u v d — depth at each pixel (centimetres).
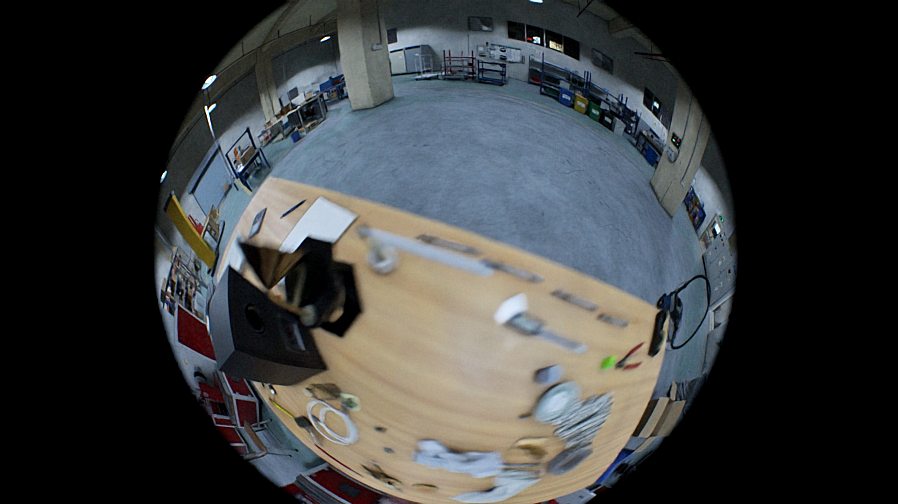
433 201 151.0
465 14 241.9
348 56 176.1
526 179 162.3
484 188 156.4
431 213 145.0
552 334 31.6
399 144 201.4
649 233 127.4
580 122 280.4
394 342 33.2
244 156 157.6
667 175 110.5
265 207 56.4
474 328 34.1
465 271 40.0
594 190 158.1
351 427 21.2
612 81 225.6
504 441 20.0
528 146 194.0
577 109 338.4
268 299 22.8
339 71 646.5
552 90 358.1
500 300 36.6
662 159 114.6
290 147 281.8
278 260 15.2
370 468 13.4
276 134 465.9
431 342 33.1
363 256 42.7
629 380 18.8
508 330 33.4
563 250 124.6
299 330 28.4
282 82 327.9
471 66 398.6
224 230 179.6
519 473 11.0
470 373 29.7
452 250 42.6
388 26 336.7
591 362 26.6
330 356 30.8
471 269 40.1
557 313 34.0
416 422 24.2
